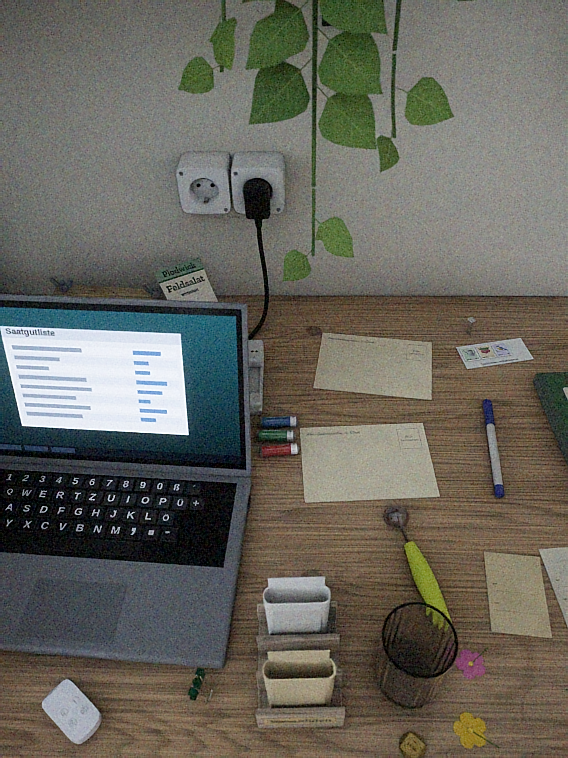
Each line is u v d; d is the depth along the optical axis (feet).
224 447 2.493
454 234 3.116
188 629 2.143
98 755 1.939
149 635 2.132
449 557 2.355
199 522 2.419
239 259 3.267
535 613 2.201
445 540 2.403
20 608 2.206
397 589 2.276
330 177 2.919
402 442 2.716
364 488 2.563
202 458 2.528
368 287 3.369
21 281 3.420
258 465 2.657
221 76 2.611
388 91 2.632
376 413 2.834
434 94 1.913
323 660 1.815
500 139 2.762
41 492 2.521
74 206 3.075
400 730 1.967
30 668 2.119
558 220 3.040
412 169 2.877
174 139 2.813
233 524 2.411
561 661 2.095
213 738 1.964
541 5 2.384
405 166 2.868
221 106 2.700
